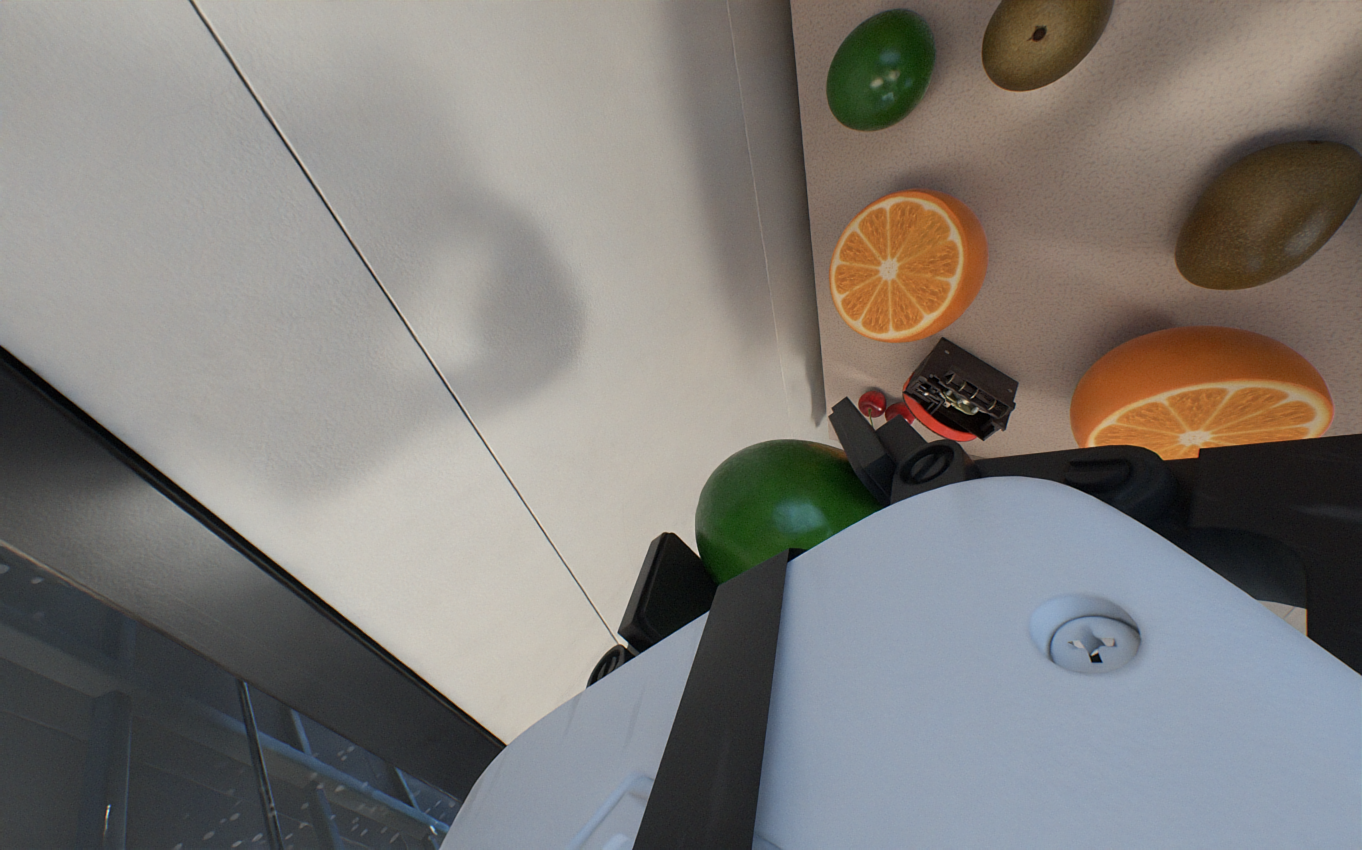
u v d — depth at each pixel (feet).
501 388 0.696
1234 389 0.706
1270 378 0.680
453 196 0.592
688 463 1.117
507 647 0.802
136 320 0.410
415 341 0.591
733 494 0.374
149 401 0.425
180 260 0.423
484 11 0.577
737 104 0.994
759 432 1.371
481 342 0.658
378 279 0.547
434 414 0.627
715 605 0.182
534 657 0.855
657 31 0.791
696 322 1.033
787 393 1.467
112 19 0.370
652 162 0.840
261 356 0.479
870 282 0.991
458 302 0.623
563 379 0.782
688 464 1.118
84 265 0.383
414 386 0.600
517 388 0.717
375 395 0.568
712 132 0.950
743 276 1.142
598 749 0.168
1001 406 1.025
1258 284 0.709
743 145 1.039
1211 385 0.711
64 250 0.374
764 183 1.134
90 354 0.394
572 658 0.935
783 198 1.216
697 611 0.396
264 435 0.493
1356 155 0.603
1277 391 0.690
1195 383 0.717
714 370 1.125
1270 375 0.681
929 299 0.903
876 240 0.959
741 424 1.279
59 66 0.356
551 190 0.696
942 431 1.090
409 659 0.668
